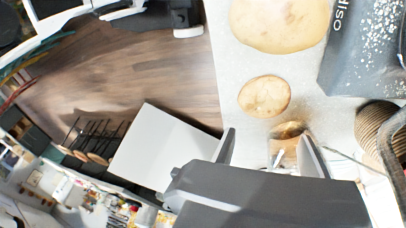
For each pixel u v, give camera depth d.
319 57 0.141
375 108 0.139
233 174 0.067
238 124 0.254
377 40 0.074
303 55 0.144
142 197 1.591
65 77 1.450
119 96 1.548
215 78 1.181
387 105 0.125
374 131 0.133
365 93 0.113
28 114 2.842
